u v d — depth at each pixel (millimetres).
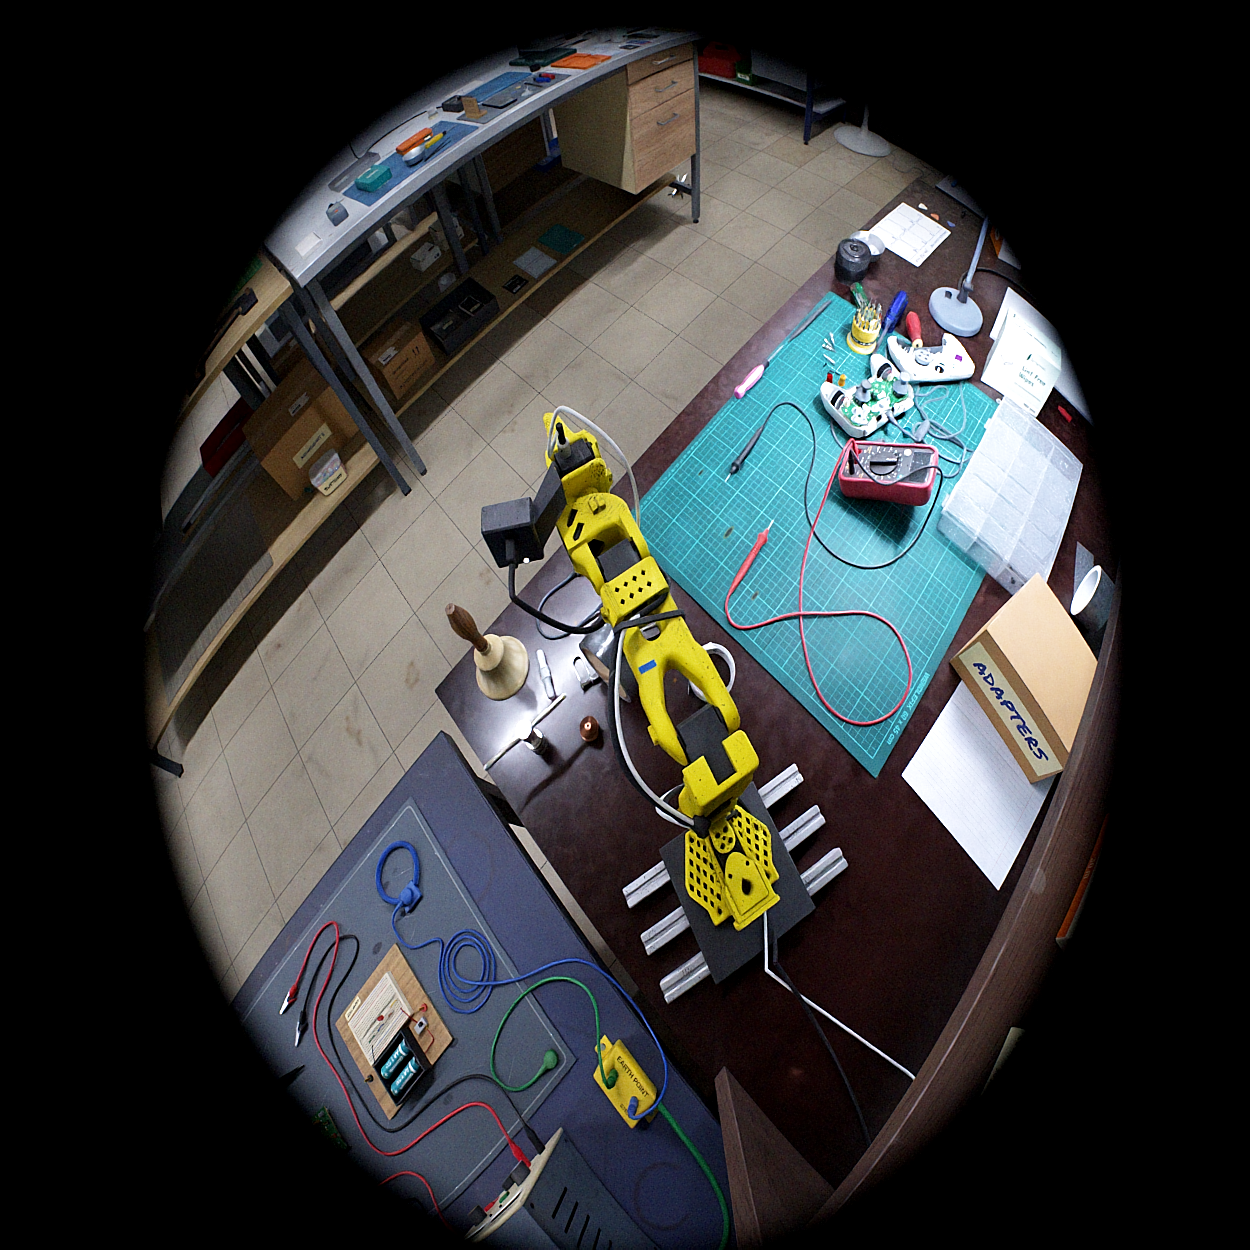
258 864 1361
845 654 593
